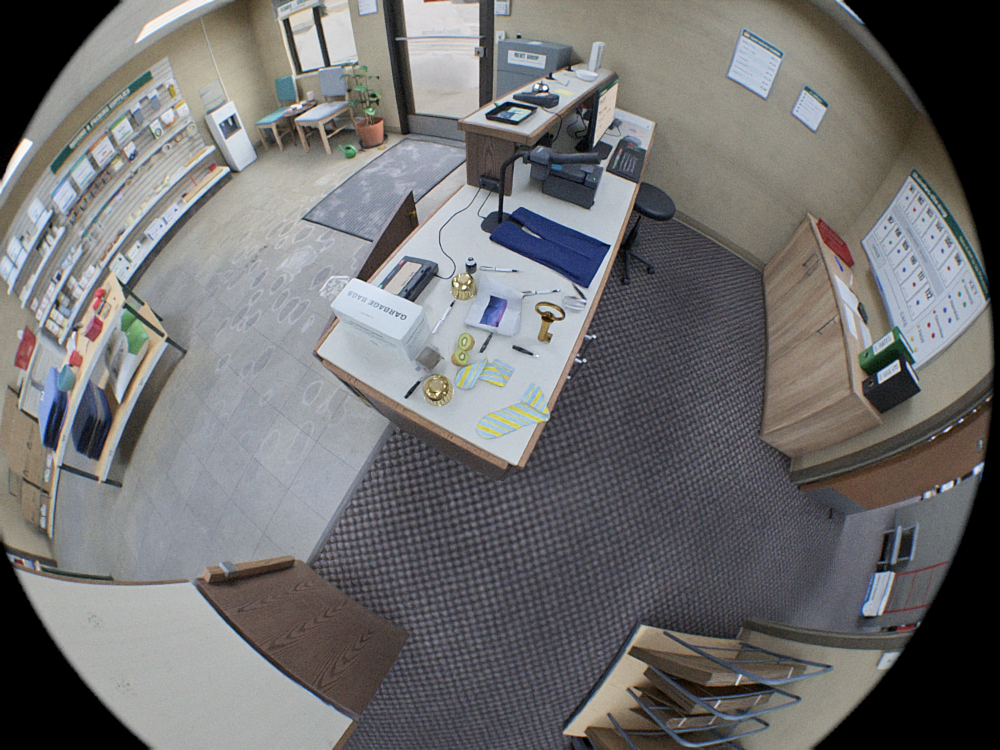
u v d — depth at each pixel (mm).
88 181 937
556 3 1103
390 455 1449
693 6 672
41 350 820
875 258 813
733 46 768
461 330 859
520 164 1221
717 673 451
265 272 1958
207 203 2523
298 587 950
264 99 2573
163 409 1490
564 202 1104
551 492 1379
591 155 654
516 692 929
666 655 787
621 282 1895
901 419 505
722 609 1027
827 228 1188
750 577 1083
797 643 487
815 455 1152
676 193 2026
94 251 1437
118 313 1013
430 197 2241
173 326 1783
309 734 259
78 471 763
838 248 1082
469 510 1346
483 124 866
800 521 1172
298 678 453
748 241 1925
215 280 1959
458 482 1401
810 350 1159
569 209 1086
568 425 1514
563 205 1095
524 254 971
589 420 1523
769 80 798
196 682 196
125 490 1190
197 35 984
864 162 625
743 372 1630
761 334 1757
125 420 1212
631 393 1581
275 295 1861
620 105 1655
